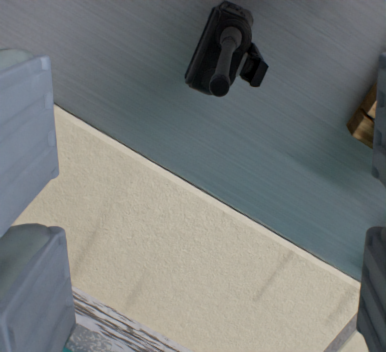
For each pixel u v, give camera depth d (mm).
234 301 568
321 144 509
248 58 380
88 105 512
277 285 559
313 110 499
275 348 584
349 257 543
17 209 75
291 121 504
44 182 86
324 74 488
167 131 515
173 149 520
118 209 543
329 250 542
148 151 522
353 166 513
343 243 539
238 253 550
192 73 386
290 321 572
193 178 528
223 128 510
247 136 511
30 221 555
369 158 510
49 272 86
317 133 506
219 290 565
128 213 544
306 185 522
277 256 548
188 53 490
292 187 524
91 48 494
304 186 523
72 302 98
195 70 385
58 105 522
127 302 577
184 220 542
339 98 494
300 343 580
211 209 537
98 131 523
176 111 508
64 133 522
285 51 484
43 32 492
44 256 86
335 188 521
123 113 512
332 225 534
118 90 505
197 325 581
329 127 503
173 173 535
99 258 563
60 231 94
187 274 561
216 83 222
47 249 88
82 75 503
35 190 82
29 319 77
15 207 73
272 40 481
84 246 559
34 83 79
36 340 80
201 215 539
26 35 494
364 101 486
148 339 567
